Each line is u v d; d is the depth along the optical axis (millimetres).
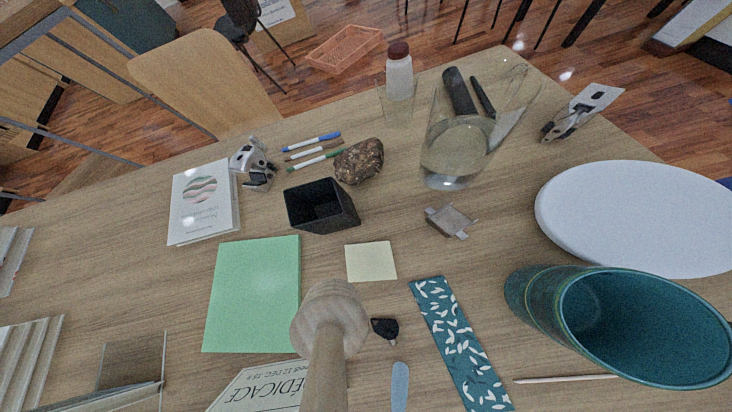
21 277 488
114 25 1819
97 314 396
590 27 1309
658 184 242
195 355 323
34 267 491
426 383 248
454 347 251
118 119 2254
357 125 438
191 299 363
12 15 624
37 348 371
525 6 1378
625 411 205
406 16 1804
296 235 356
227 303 335
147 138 1969
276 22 1867
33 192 2049
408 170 368
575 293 244
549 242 276
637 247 224
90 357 363
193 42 665
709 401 196
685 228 221
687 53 1095
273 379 259
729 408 192
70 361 369
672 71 1077
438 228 297
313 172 414
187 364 320
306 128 469
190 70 727
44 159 2275
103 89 2168
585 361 225
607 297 226
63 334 396
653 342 177
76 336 387
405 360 261
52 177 2081
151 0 2477
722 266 206
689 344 158
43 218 563
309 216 337
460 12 1659
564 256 267
